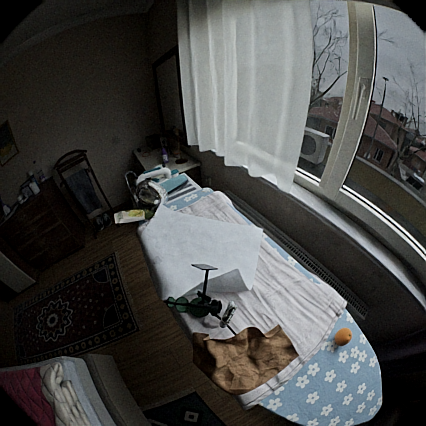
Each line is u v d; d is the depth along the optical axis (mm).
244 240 534
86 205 1378
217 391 648
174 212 647
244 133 595
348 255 513
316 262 636
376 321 407
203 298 349
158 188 615
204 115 711
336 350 244
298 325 320
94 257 1455
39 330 678
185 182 815
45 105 730
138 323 1008
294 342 289
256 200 910
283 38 259
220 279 359
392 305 331
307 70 254
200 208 661
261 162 578
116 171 1741
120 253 1509
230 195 1015
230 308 307
